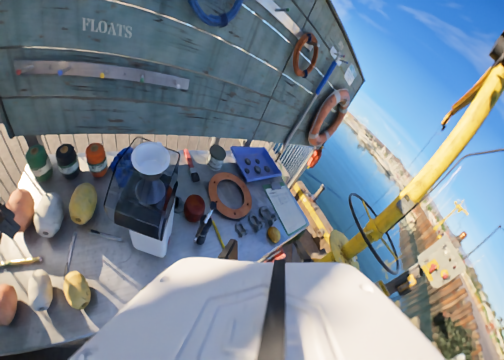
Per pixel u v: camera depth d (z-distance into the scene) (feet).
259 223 2.508
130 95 1.715
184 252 1.704
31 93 0.877
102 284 1.053
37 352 1.063
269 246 2.365
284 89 3.202
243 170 2.974
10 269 0.533
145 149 1.020
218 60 2.109
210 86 2.320
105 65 1.307
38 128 1.094
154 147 1.062
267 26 2.109
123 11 1.127
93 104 1.463
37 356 1.027
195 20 1.606
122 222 0.948
